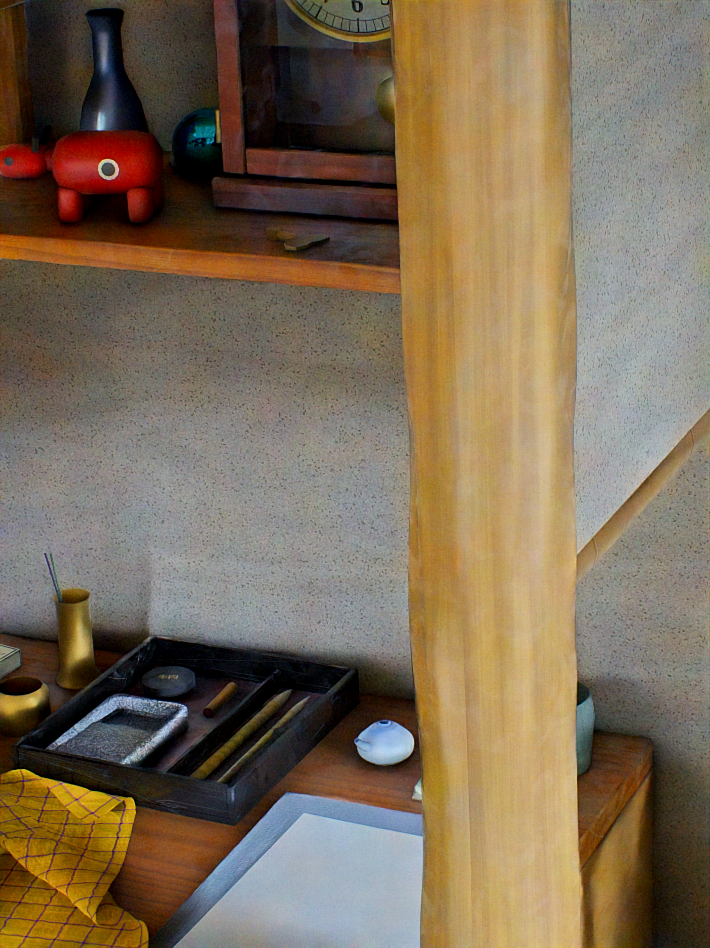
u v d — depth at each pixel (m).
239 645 2.422
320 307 2.251
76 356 2.383
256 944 1.945
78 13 2.250
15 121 2.245
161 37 2.223
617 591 2.224
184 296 2.308
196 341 2.320
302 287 2.251
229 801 2.127
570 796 1.647
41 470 2.449
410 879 2.031
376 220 1.989
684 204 1.847
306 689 2.366
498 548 1.552
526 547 1.560
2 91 2.240
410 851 2.074
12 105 2.240
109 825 2.142
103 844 2.111
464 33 1.435
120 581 2.456
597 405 1.707
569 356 1.545
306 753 2.252
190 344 2.324
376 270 1.869
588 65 1.607
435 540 1.572
